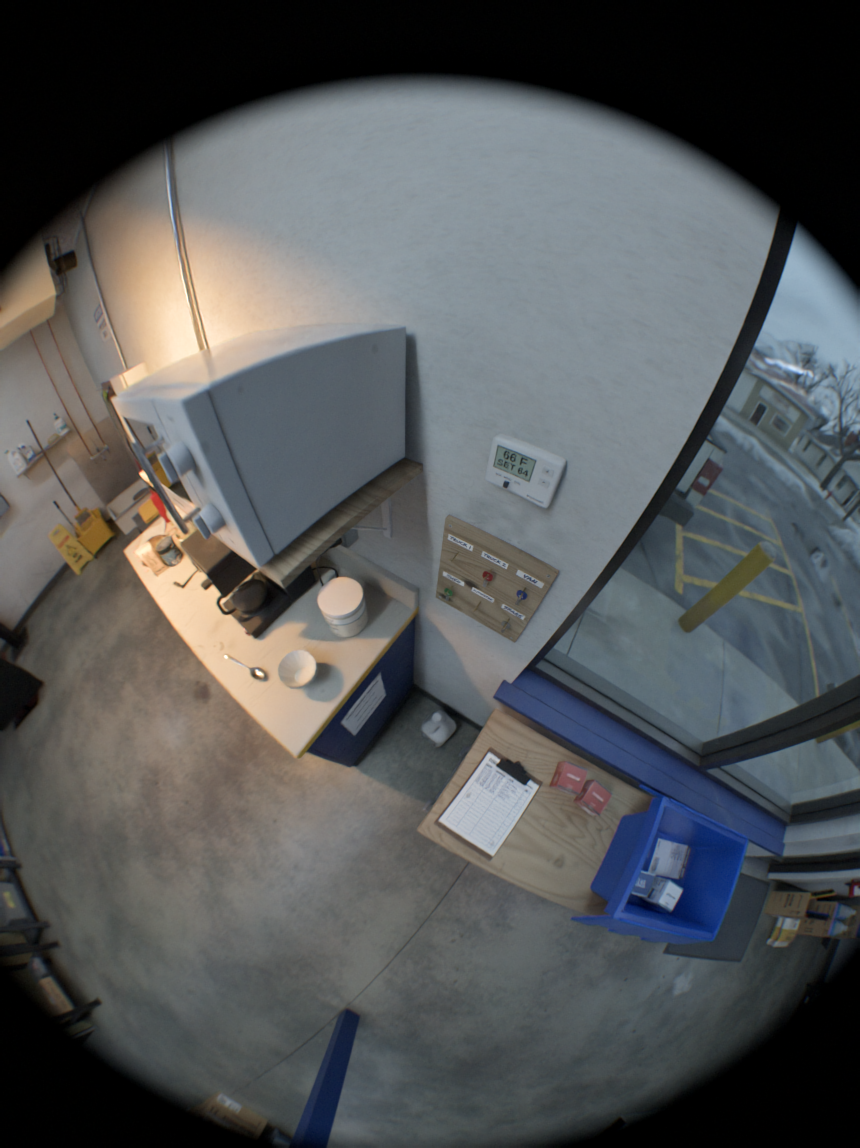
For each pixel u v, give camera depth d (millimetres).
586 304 213
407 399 469
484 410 414
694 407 228
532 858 777
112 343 755
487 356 339
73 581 2122
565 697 1016
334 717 879
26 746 1167
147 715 1555
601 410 313
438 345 359
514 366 332
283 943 968
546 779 917
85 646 1754
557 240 159
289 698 836
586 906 668
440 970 948
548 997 797
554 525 505
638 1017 557
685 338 174
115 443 2105
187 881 1061
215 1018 541
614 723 963
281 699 832
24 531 1483
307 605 1000
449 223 186
